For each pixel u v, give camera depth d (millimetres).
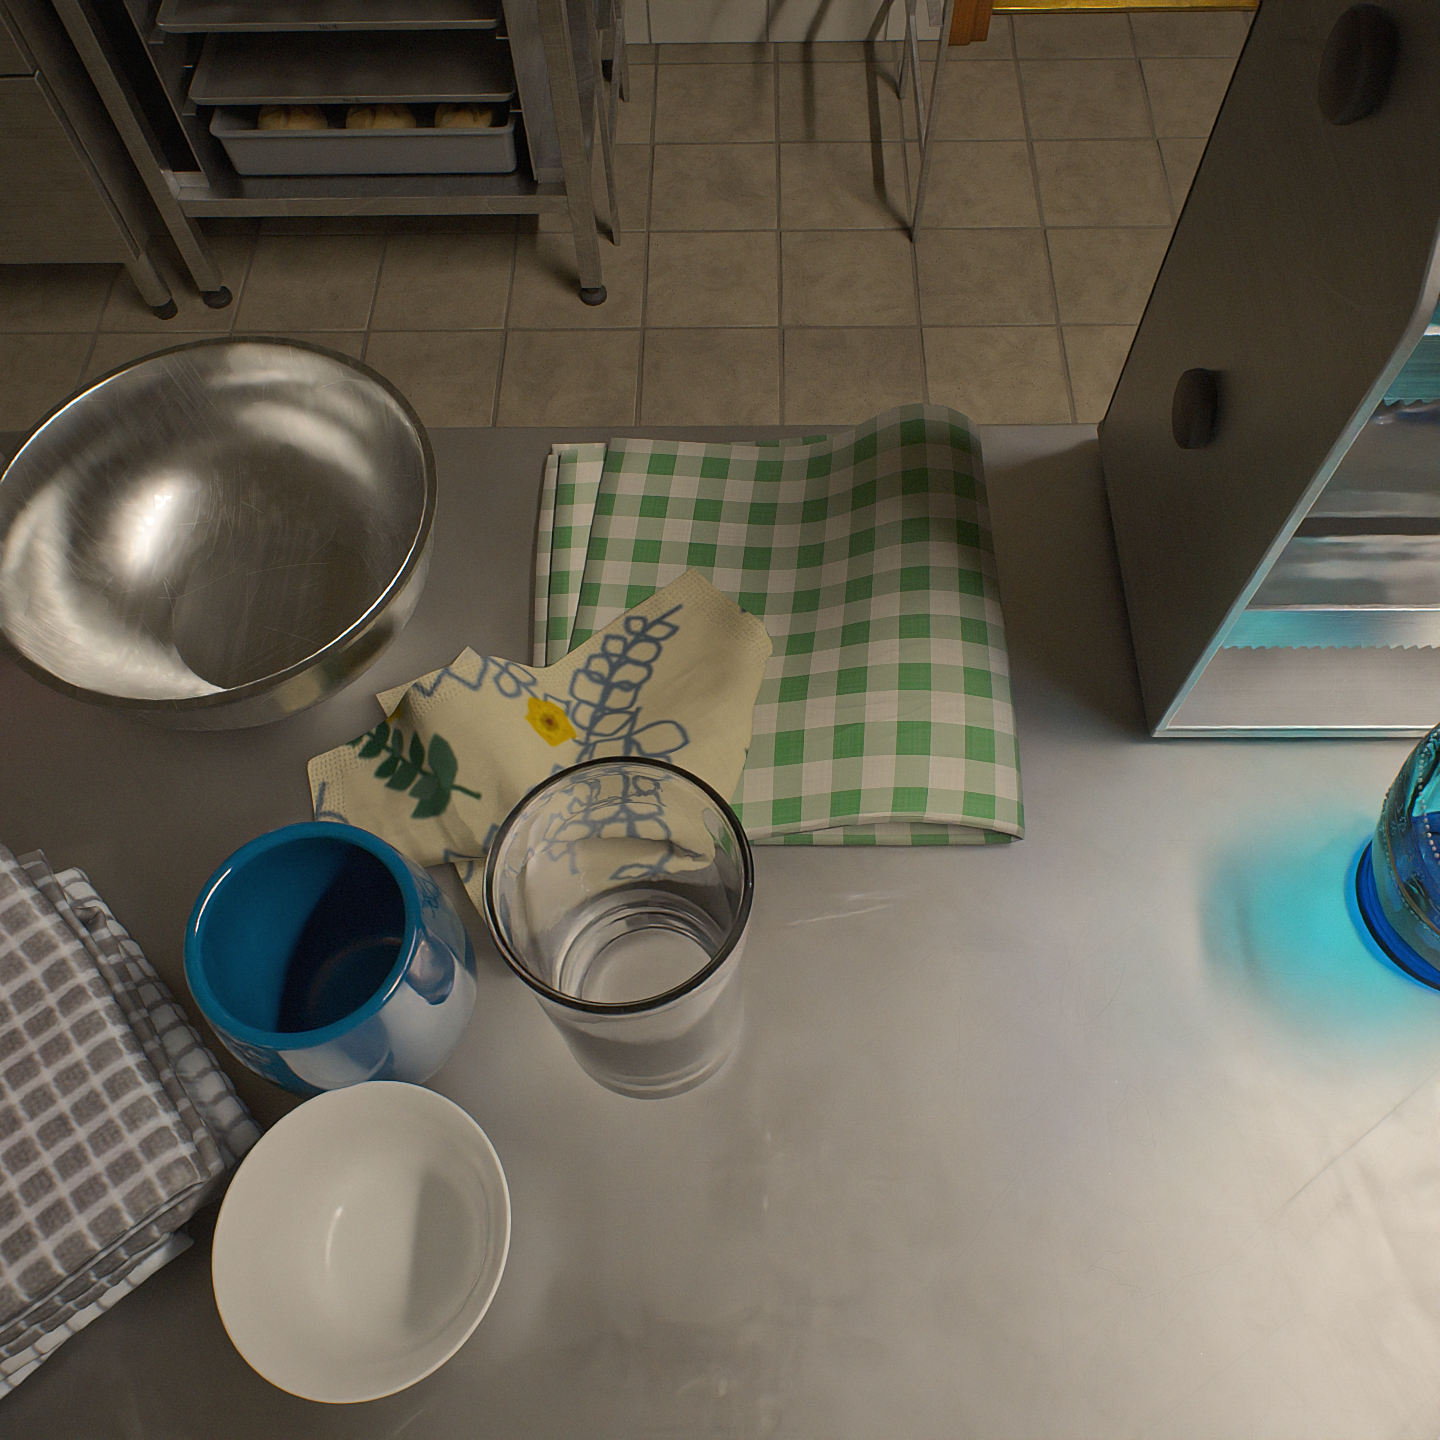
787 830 474
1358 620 433
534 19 1678
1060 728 505
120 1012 402
